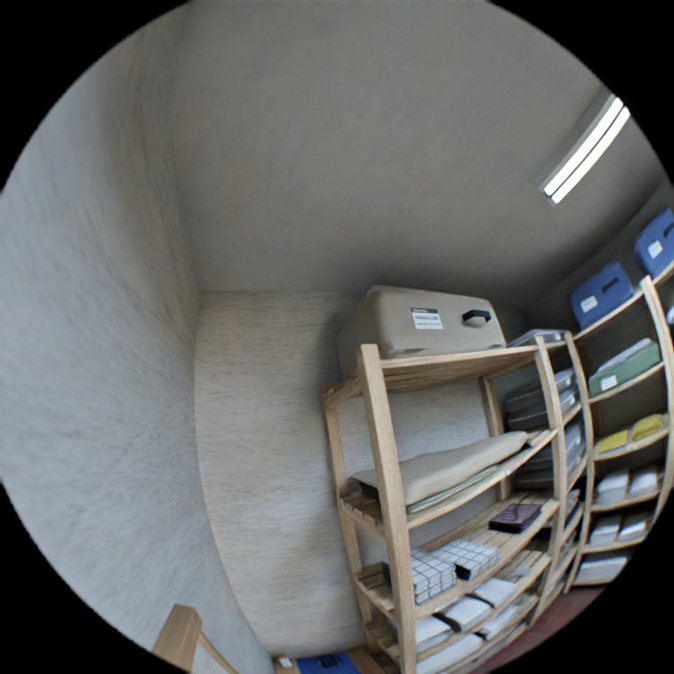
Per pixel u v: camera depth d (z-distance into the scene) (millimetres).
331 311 1124
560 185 490
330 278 1072
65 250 129
